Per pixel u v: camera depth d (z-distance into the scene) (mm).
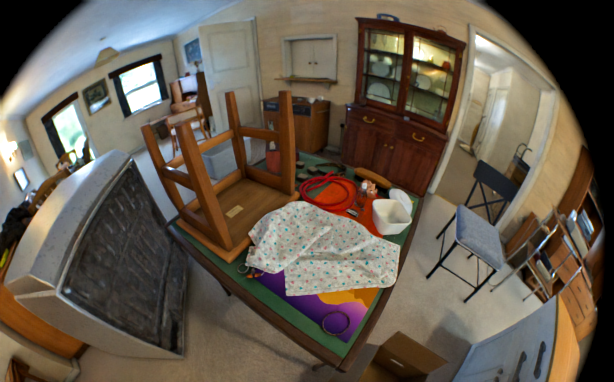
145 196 861
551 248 594
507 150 1623
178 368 935
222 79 1971
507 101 1012
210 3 1009
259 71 2063
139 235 799
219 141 597
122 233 657
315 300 470
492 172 769
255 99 2441
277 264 512
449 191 1887
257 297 484
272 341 1047
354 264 494
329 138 2305
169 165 495
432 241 1418
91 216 464
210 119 3118
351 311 446
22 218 482
